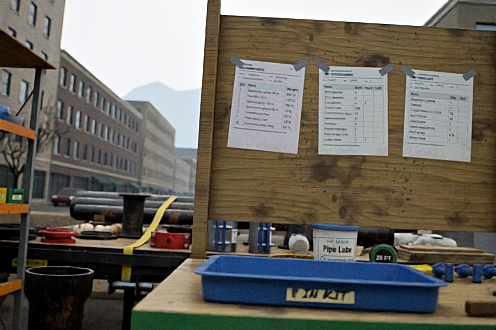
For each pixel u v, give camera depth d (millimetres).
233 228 2949
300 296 823
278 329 754
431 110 1578
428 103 1580
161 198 4373
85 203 4039
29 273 1495
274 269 1097
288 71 1585
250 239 2966
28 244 2781
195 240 1463
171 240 2890
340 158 1557
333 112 1572
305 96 1577
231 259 1104
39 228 3434
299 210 1538
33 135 2704
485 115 1579
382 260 1343
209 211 1534
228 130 1562
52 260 2727
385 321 758
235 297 830
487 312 801
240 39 1594
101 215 3717
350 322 756
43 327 1477
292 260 1099
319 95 1578
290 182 1547
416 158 1561
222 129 1562
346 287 822
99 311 4407
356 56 1594
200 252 1460
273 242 3816
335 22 1605
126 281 2749
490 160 1563
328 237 1276
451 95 1584
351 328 755
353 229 1281
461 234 3533
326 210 1539
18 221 5207
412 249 2909
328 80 1583
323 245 1282
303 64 1587
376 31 1604
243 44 1593
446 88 1586
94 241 3106
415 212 1542
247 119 1566
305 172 1551
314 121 1569
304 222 1534
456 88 1587
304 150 1558
